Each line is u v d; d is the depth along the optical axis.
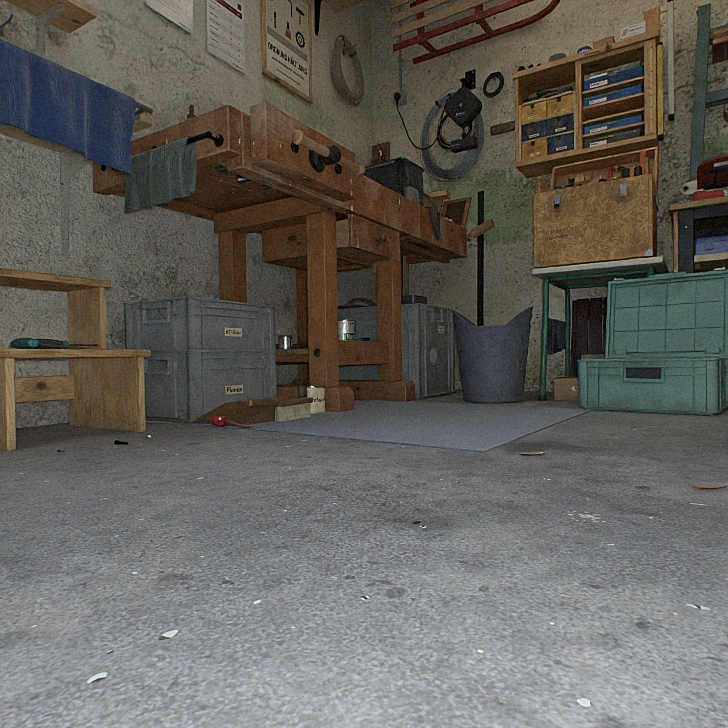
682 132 2.379
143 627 0.378
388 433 1.287
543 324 2.185
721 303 1.806
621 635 0.357
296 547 0.533
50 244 1.625
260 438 1.266
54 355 1.219
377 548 0.527
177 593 0.433
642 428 1.331
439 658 0.334
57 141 1.180
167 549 0.534
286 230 2.048
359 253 2.062
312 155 1.538
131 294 1.859
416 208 2.322
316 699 0.296
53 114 1.169
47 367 1.615
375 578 0.456
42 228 1.605
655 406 1.658
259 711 0.286
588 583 0.439
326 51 2.842
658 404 1.652
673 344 1.884
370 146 3.220
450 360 2.622
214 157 1.448
